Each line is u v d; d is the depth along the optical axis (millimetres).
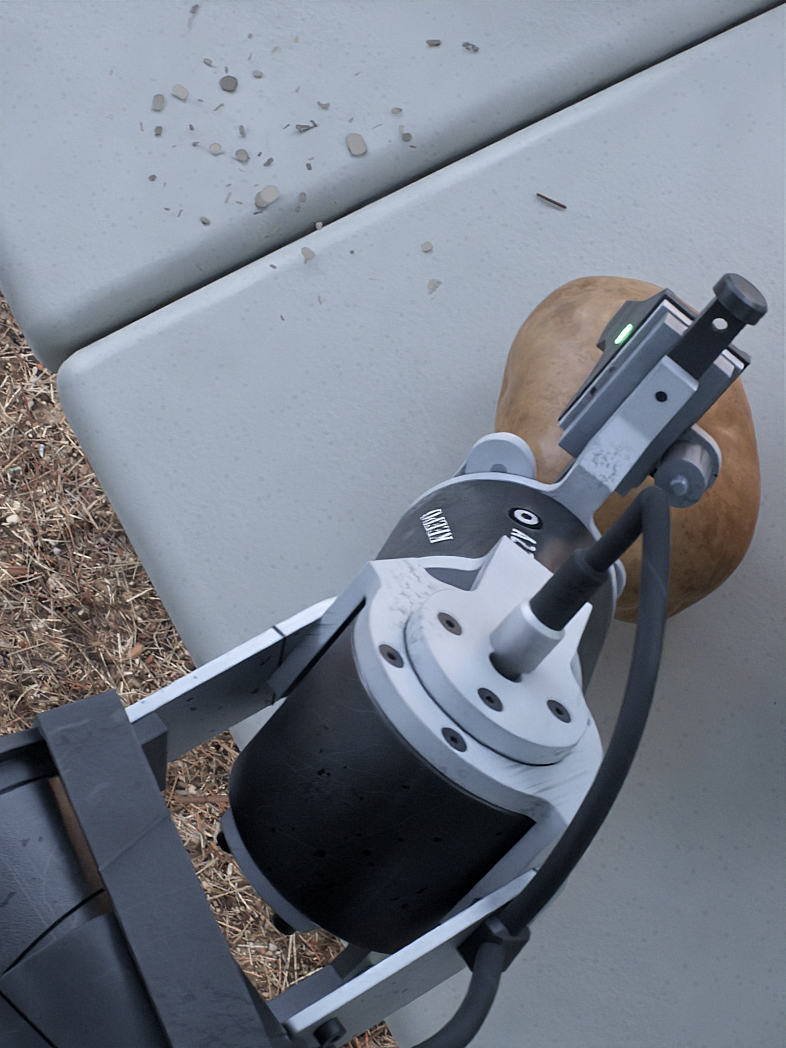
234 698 448
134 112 687
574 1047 616
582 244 677
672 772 636
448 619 426
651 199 681
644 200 681
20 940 387
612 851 630
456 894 425
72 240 676
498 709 413
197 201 679
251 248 683
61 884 393
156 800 397
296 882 424
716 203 681
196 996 374
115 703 410
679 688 642
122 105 688
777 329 671
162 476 657
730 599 649
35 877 393
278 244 688
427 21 696
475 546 476
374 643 414
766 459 660
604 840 631
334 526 654
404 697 406
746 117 689
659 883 628
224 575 649
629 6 698
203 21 695
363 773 412
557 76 693
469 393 664
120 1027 375
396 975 408
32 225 677
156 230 677
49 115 687
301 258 675
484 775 405
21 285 674
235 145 684
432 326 670
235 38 694
